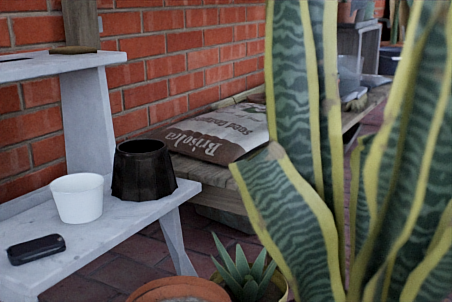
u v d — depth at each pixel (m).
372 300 0.390
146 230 1.236
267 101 0.501
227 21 1.697
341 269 0.526
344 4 2.321
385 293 0.500
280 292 0.796
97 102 0.935
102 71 0.919
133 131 1.343
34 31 1.007
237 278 0.797
